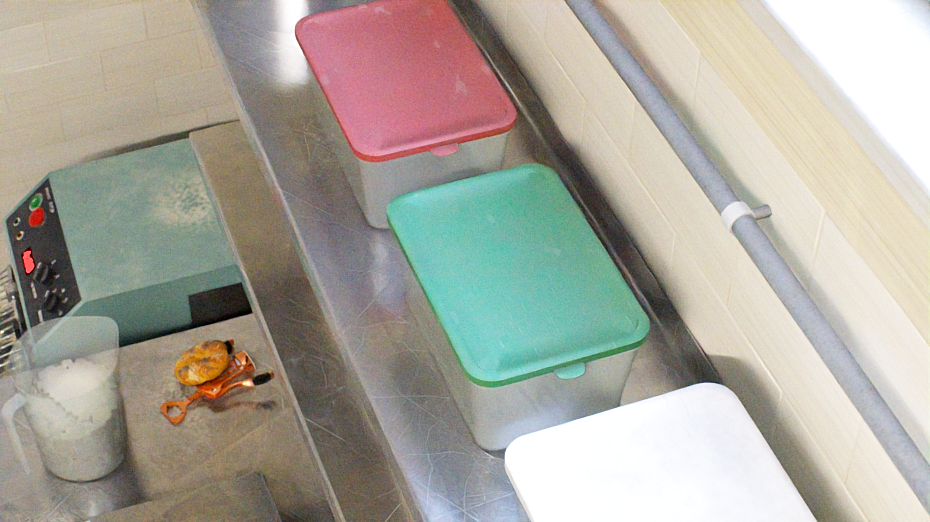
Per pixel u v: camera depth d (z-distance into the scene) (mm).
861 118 1061
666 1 1323
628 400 1439
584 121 1578
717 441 1223
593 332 1346
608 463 1207
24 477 2414
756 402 1348
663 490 1189
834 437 1222
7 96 3120
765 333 1299
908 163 1022
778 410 1311
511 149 1688
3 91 3109
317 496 2400
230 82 1773
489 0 1765
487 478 1374
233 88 1764
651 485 1192
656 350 1484
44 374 2405
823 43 1113
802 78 1134
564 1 1548
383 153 1507
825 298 1183
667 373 1463
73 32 3079
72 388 2385
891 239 1069
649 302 1520
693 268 1409
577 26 1532
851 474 1208
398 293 1534
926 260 1032
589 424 1232
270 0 1804
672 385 1453
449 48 1628
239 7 1831
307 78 1772
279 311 2013
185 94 3284
